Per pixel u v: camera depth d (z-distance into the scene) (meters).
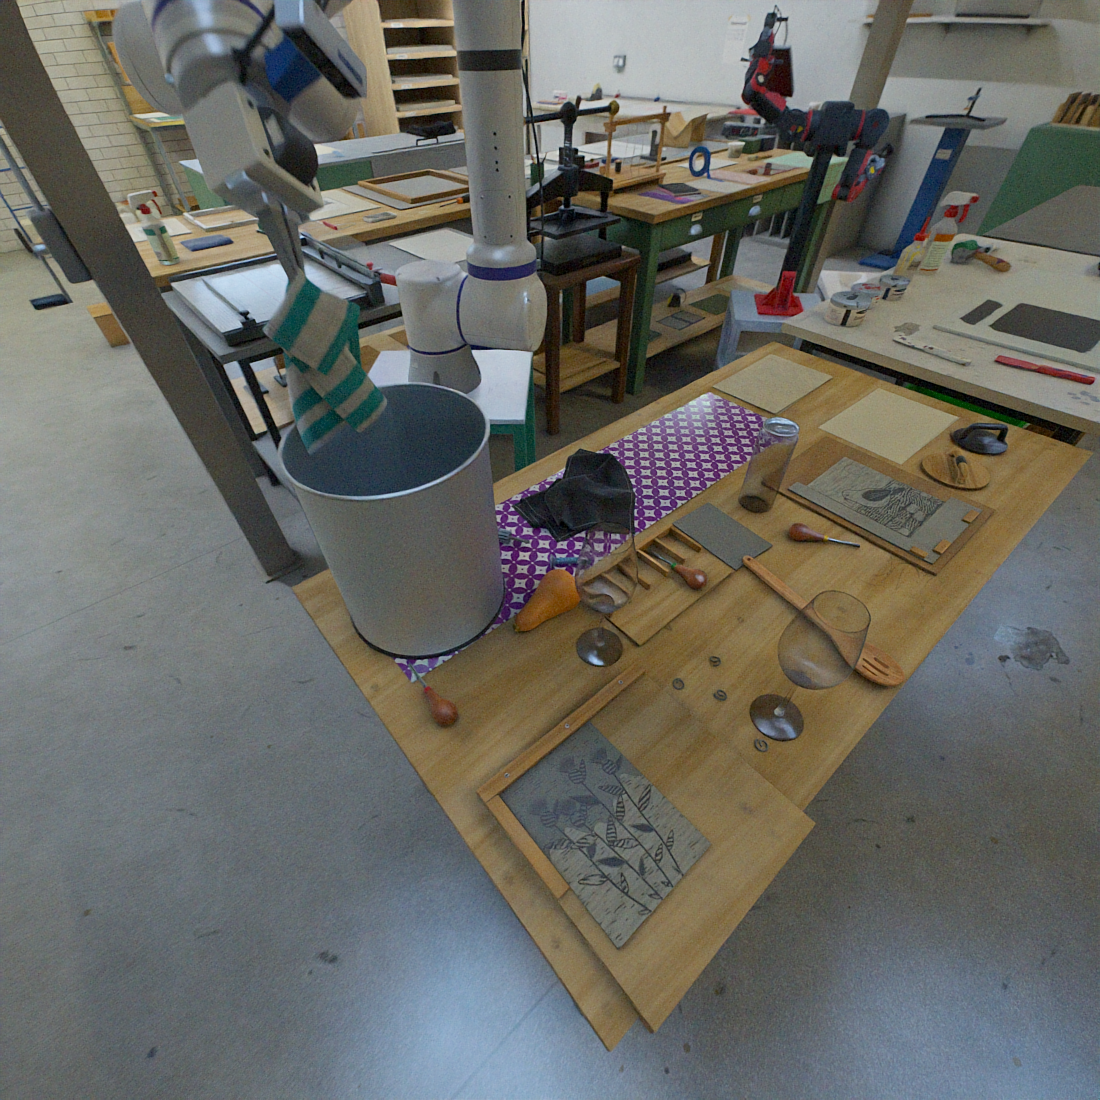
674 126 3.463
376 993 1.181
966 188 4.135
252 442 2.301
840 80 4.403
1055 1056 1.094
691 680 0.755
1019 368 1.270
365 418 0.589
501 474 2.515
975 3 3.665
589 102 5.739
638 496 1.039
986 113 3.876
